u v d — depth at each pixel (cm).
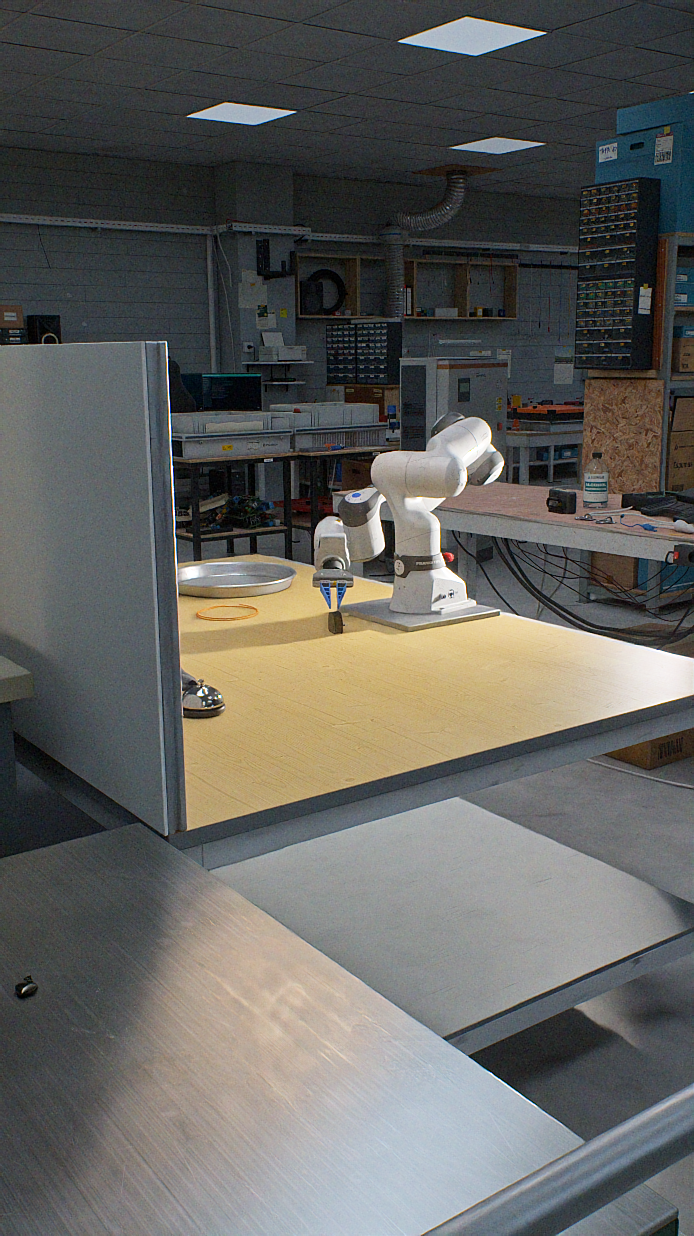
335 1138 87.5
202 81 720.8
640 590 626.0
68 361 163.3
